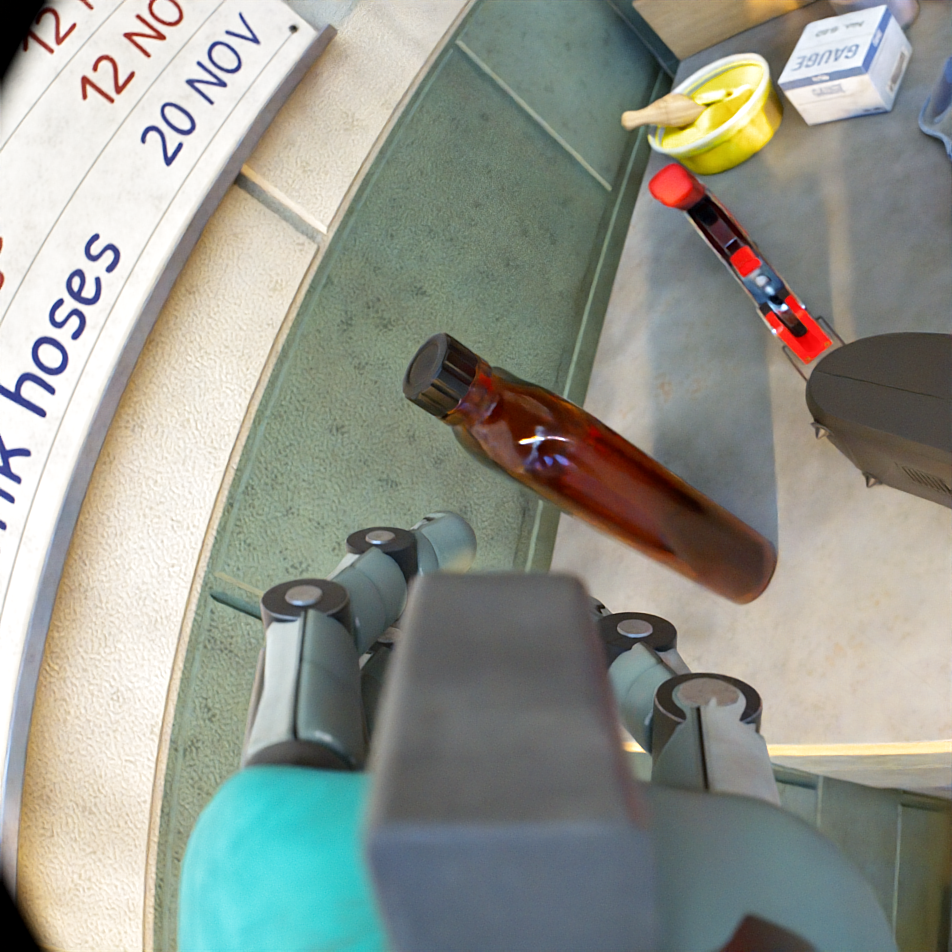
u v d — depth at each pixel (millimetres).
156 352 317
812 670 406
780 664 416
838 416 366
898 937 963
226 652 336
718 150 607
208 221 334
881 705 380
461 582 56
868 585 411
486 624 50
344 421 432
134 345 292
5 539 217
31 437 236
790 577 436
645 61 776
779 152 610
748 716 126
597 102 696
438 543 139
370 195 461
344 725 80
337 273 435
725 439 502
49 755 225
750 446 490
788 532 449
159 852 269
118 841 247
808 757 537
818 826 842
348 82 442
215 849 51
